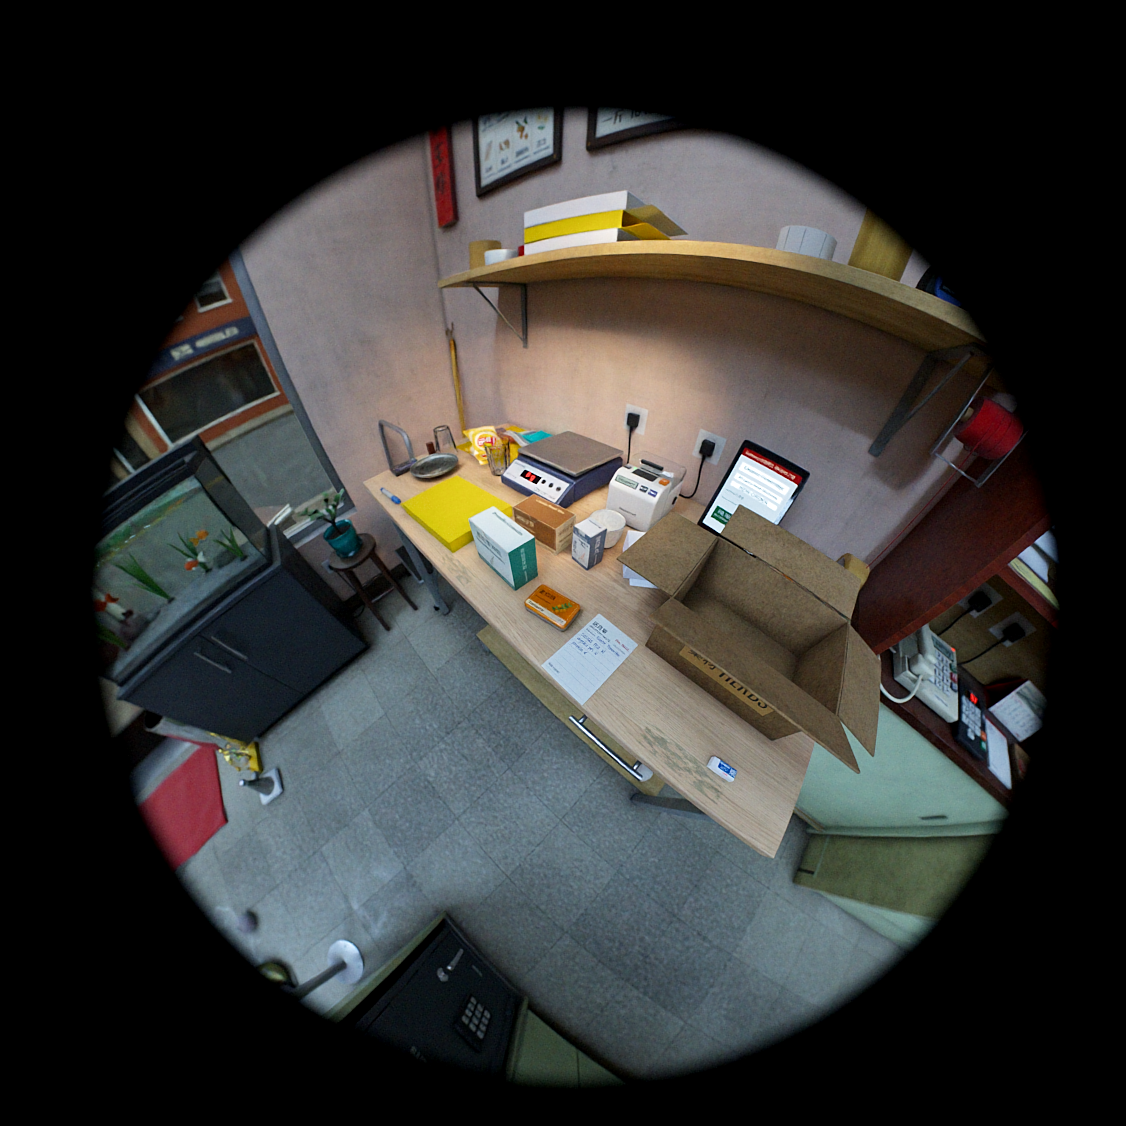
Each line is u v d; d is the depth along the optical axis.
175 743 0.770
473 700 1.205
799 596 0.398
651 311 0.511
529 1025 0.386
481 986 0.460
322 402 0.792
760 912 0.669
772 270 0.223
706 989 0.510
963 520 0.249
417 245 0.637
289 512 1.679
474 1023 0.322
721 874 0.781
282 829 0.722
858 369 0.324
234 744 0.820
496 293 0.714
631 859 0.836
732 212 0.269
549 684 1.109
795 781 0.328
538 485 0.695
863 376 0.324
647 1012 0.475
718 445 0.633
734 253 0.223
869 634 0.405
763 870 0.771
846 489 0.468
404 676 1.244
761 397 0.490
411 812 0.883
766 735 0.372
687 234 0.331
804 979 0.467
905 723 0.370
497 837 0.867
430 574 1.353
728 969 0.548
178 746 0.767
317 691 1.135
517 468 0.735
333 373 0.758
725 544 0.452
